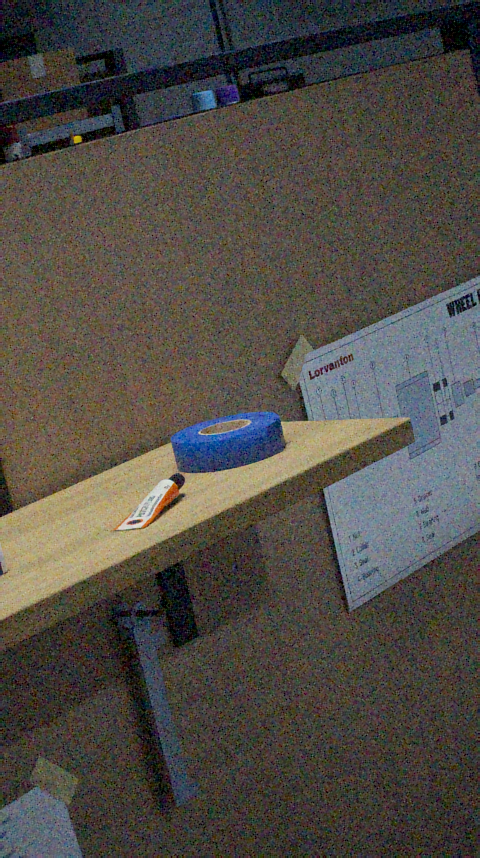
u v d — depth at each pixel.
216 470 1.538
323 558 1.861
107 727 1.587
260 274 1.802
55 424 1.605
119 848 1.593
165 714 1.604
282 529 1.817
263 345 1.803
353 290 1.905
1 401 1.561
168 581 1.638
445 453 2.000
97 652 1.580
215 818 1.681
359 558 1.891
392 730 1.938
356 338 1.892
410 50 7.072
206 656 1.678
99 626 1.583
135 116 5.172
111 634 1.593
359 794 1.896
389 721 1.934
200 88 7.775
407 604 1.960
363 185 1.922
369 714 1.910
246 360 1.784
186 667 1.659
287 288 1.830
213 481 1.506
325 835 1.856
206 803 1.673
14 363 1.573
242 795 1.709
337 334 1.885
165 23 7.790
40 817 1.526
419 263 1.988
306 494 1.482
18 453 1.574
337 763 1.871
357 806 1.893
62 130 4.975
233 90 5.206
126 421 1.667
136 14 7.874
